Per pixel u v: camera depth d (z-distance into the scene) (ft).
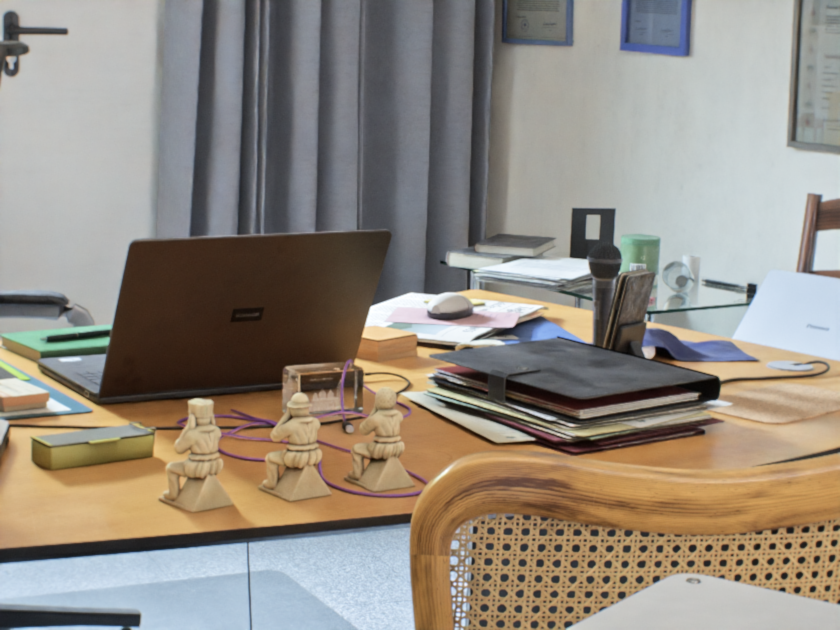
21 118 16.231
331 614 13.227
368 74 16.957
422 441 7.986
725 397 9.018
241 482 7.244
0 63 7.976
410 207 16.945
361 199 16.763
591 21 16.217
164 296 8.230
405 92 16.794
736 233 14.938
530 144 17.028
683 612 4.530
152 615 13.075
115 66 16.451
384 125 16.956
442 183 17.046
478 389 8.499
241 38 16.052
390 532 15.230
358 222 16.789
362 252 8.587
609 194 16.175
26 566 14.041
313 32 16.297
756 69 14.635
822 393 9.187
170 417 8.253
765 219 14.665
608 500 5.739
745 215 14.842
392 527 6.946
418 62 16.713
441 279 17.197
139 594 13.504
